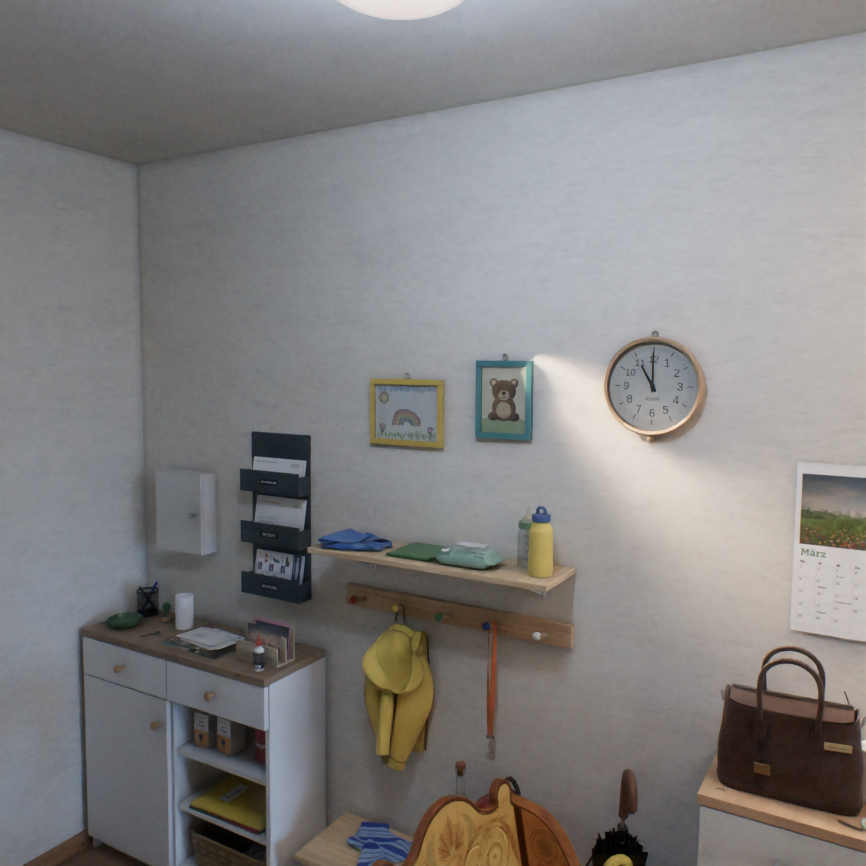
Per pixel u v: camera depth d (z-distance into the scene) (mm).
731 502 1997
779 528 1944
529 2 1643
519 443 2286
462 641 2432
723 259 1967
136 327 3066
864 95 1790
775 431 1933
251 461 2832
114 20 1749
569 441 2208
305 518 2715
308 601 2740
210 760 2631
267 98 2253
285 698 2526
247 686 2476
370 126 2473
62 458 2821
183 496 2912
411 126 2398
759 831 1730
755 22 1733
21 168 2641
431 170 2373
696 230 1995
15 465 2672
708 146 1967
